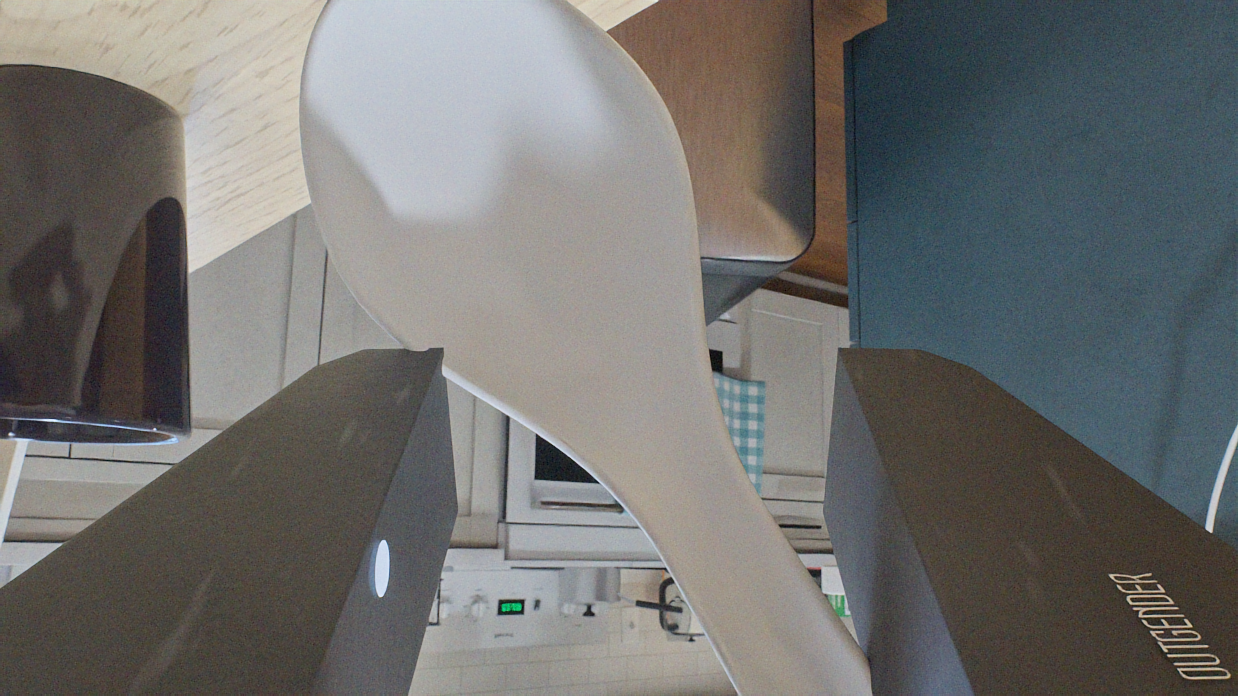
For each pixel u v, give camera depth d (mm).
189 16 223
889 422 114
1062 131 1265
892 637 102
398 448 110
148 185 256
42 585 91
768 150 1288
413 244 140
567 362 140
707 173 1269
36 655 83
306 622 86
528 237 142
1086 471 105
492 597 3010
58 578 92
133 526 99
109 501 1940
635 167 138
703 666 3556
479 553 2359
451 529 138
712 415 127
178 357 258
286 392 122
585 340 141
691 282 131
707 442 127
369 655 96
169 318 256
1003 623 84
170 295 258
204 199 346
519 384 136
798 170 1289
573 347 141
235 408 2105
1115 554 92
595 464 128
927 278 1389
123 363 241
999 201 1319
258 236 2183
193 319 2078
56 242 237
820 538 3116
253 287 2162
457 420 2414
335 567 92
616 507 2534
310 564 93
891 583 103
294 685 79
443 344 135
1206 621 85
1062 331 1230
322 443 112
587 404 138
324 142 135
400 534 108
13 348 228
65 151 243
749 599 119
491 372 135
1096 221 1216
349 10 135
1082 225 1229
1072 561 92
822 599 116
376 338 2317
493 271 141
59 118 245
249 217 365
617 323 141
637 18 1292
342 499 102
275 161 309
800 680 115
